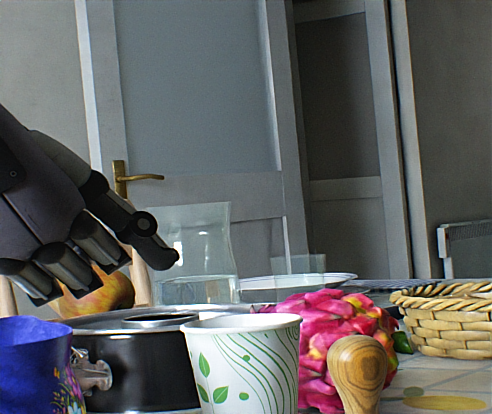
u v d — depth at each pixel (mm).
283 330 778
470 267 6224
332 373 793
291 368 787
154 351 1009
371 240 6206
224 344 770
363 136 6192
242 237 3780
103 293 1174
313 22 6324
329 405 957
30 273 519
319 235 6399
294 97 4080
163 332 1010
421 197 6056
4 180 493
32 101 3299
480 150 6545
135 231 526
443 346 1212
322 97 6326
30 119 3289
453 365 1170
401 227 6080
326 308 947
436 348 1229
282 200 3935
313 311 941
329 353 795
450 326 1199
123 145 3364
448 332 1204
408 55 6041
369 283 2026
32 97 3300
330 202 6341
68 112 3399
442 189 6202
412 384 1080
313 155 6387
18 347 682
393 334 967
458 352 1201
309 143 6397
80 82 3442
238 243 3763
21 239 499
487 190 6579
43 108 3328
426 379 1101
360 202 6229
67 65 3407
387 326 969
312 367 929
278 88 3956
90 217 510
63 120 3383
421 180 6051
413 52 6062
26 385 687
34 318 782
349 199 6269
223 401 778
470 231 6258
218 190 3680
